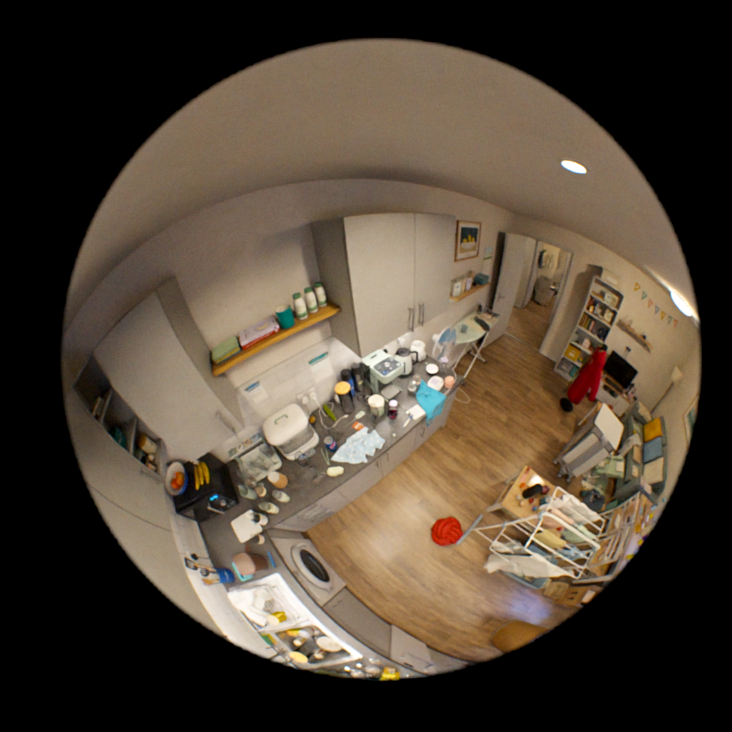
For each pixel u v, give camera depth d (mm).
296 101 85
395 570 1107
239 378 970
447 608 683
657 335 815
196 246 512
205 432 619
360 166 562
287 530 1115
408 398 1551
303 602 433
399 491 1754
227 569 456
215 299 700
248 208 587
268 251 773
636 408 1191
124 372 269
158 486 393
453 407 2495
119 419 364
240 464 1108
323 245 839
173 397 466
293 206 721
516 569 546
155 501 305
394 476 1885
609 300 1493
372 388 1587
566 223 1129
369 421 1414
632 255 523
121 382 261
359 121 191
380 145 339
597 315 1799
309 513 1127
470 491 1654
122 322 228
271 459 1169
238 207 553
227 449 1065
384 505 1648
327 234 767
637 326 1202
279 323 859
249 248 701
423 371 1760
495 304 2760
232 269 695
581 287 1966
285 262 862
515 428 2126
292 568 688
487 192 991
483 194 1133
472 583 863
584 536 303
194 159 106
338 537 1383
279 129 155
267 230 711
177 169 95
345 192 835
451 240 1102
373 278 881
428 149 358
